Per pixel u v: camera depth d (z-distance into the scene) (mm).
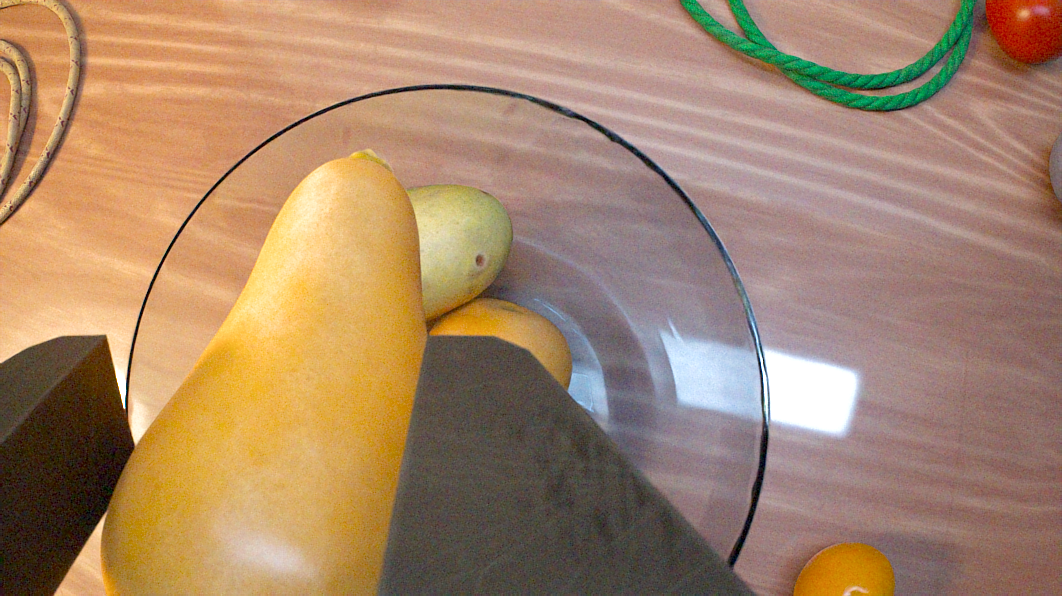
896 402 354
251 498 91
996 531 336
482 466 77
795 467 353
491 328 301
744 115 388
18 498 76
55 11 441
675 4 404
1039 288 357
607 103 395
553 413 88
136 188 411
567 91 398
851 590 294
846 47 391
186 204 406
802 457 354
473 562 63
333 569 90
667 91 394
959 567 335
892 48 389
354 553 93
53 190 418
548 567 63
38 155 425
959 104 380
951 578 334
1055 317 353
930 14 392
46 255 410
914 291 364
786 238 374
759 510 351
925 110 381
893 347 360
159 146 415
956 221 368
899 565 339
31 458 81
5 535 72
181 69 424
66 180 419
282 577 87
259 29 424
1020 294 358
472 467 77
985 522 338
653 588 60
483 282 310
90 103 428
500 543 65
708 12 401
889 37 391
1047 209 365
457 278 298
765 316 368
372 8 419
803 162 381
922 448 349
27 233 415
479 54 407
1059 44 336
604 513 70
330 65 414
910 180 374
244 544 87
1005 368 352
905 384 356
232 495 90
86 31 441
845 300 366
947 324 359
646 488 74
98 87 430
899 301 363
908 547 340
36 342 400
